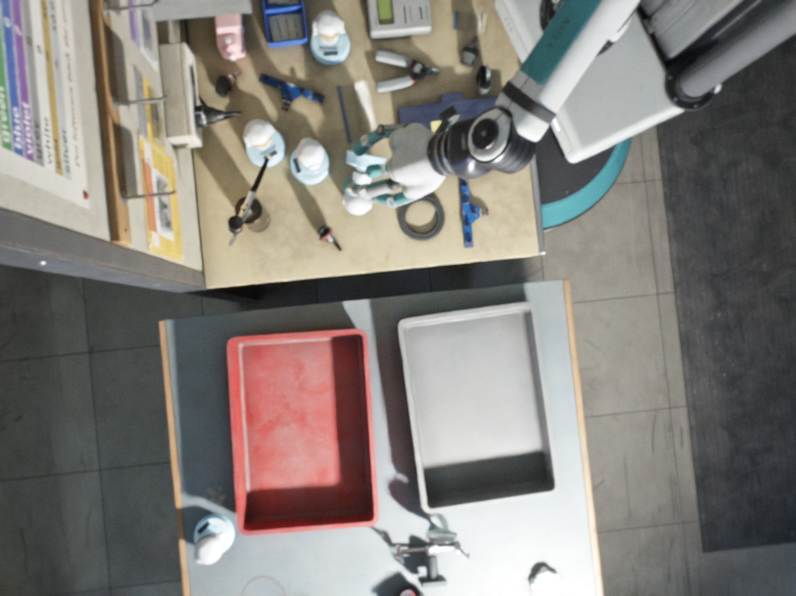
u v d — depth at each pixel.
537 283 1.550
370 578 1.521
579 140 1.364
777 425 2.324
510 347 1.541
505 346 1.541
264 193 1.496
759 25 1.083
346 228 1.500
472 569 1.528
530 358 1.536
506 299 1.547
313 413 1.524
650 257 2.330
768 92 2.354
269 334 1.528
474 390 1.536
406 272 2.304
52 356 2.261
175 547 2.257
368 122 1.507
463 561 1.528
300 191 1.499
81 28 0.912
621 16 0.941
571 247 2.323
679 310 2.325
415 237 1.497
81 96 0.887
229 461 1.518
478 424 1.535
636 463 2.310
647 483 2.309
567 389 1.545
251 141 1.397
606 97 1.368
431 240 1.505
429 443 1.530
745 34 1.122
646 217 2.333
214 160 1.495
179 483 1.514
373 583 1.521
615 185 2.333
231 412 1.462
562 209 2.080
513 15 1.373
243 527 1.462
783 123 2.353
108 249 0.920
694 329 2.324
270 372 1.524
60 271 0.887
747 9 1.248
